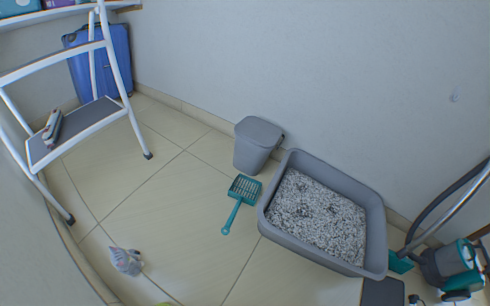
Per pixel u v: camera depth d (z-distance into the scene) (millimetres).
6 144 158
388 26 258
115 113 437
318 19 355
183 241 433
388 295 341
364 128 473
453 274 261
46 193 274
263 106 636
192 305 311
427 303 277
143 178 552
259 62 535
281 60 494
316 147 619
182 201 527
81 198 424
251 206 565
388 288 361
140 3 562
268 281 391
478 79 146
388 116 402
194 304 314
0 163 140
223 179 626
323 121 545
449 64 195
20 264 81
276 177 515
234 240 467
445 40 170
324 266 427
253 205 558
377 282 384
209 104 768
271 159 756
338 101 476
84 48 277
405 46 260
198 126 831
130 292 290
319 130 572
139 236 408
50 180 415
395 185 499
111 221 411
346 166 589
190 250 419
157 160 625
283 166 557
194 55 639
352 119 481
